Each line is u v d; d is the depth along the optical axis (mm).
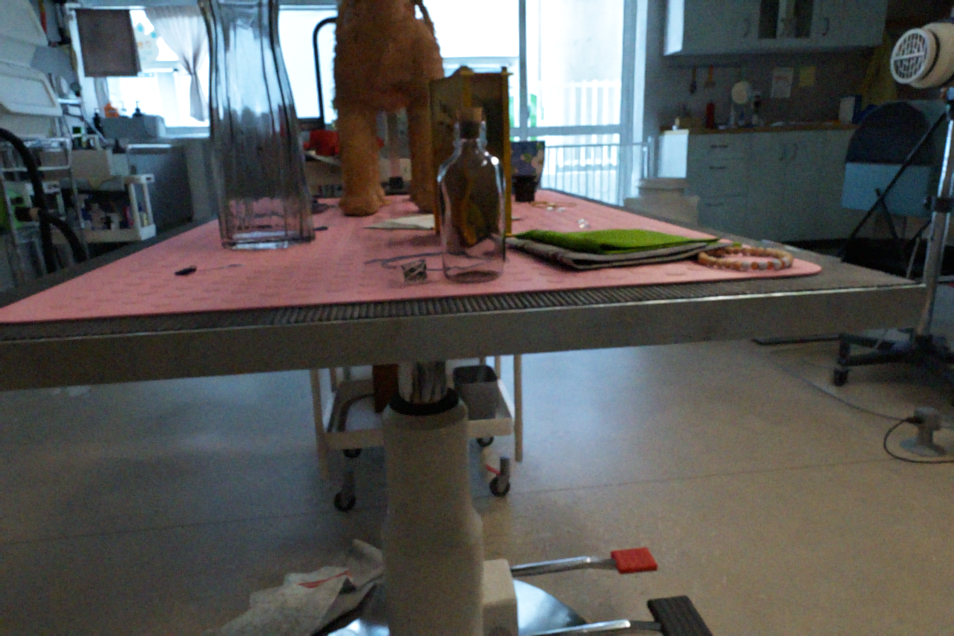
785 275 386
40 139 2858
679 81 4549
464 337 335
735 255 451
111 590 1228
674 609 923
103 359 315
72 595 1218
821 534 1329
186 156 4271
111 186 3174
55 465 1731
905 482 1516
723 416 1900
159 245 590
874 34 4330
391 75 754
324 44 4383
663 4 4399
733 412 1925
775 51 4482
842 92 4720
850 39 4319
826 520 1376
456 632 846
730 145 4238
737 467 1605
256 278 423
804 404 1967
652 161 4518
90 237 3233
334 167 1240
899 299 361
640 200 2880
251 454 1755
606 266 427
